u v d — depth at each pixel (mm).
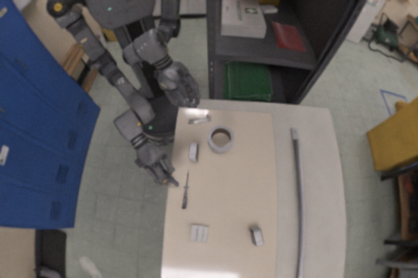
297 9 793
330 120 746
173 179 631
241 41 706
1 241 605
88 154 1468
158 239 1187
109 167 1419
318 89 1729
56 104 1047
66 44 1442
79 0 409
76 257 1073
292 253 528
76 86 1255
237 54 671
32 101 811
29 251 890
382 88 1778
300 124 740
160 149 548
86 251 1107
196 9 2105
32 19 887
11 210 591
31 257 886
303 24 754
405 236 829
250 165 669
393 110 1630
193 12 2151
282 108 774
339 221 560
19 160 715
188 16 2279
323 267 489
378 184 1273
